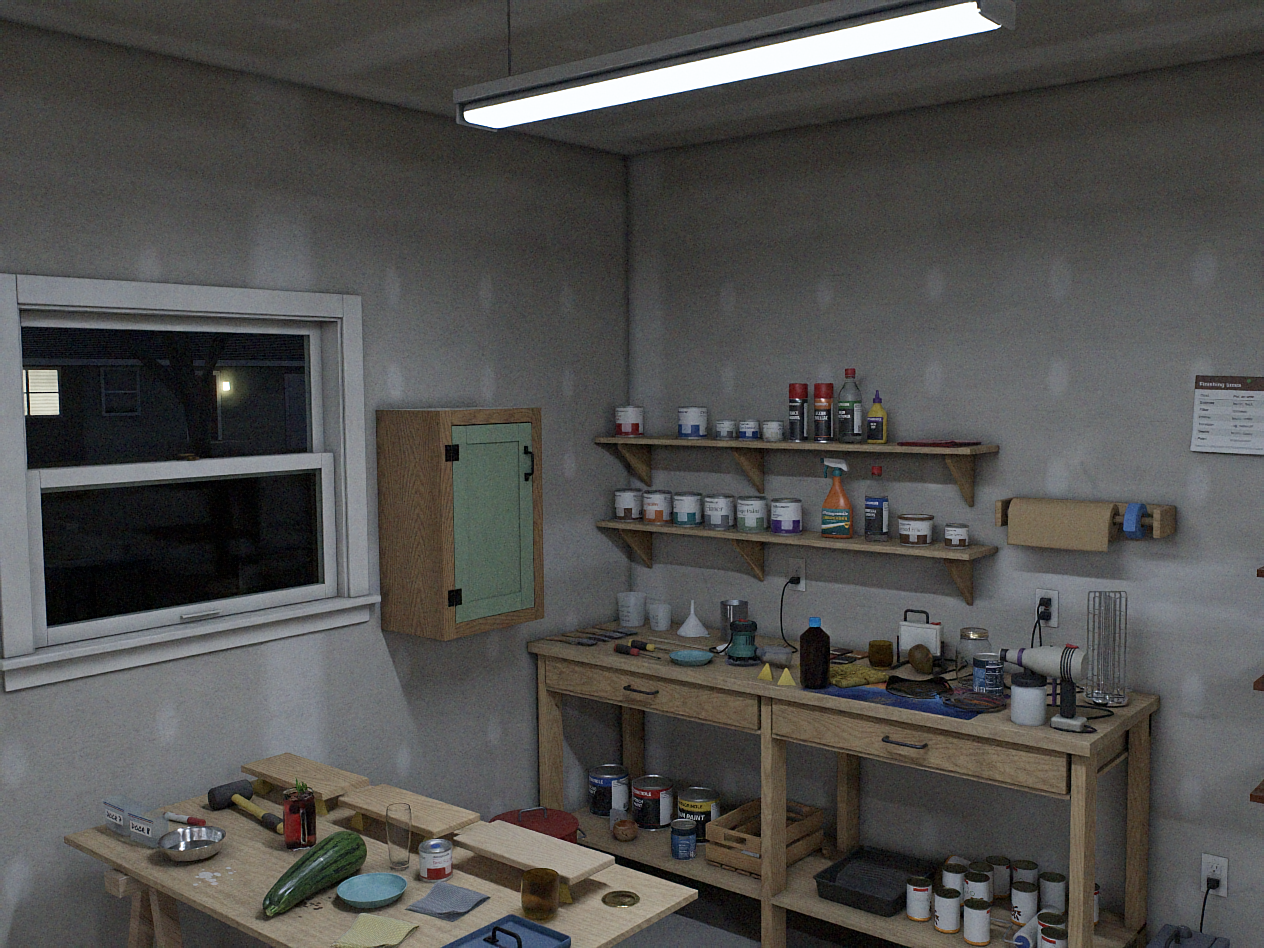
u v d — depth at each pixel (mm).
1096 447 3605
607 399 4635
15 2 2743
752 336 4355
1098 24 2986
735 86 3581
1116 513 3497
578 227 4468
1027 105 3670
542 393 4356
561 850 2639
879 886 3779
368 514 3772
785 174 4224
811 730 3621
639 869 4537
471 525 3711
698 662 3929
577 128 4153
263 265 3446
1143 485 3526
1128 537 3448
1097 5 2833
